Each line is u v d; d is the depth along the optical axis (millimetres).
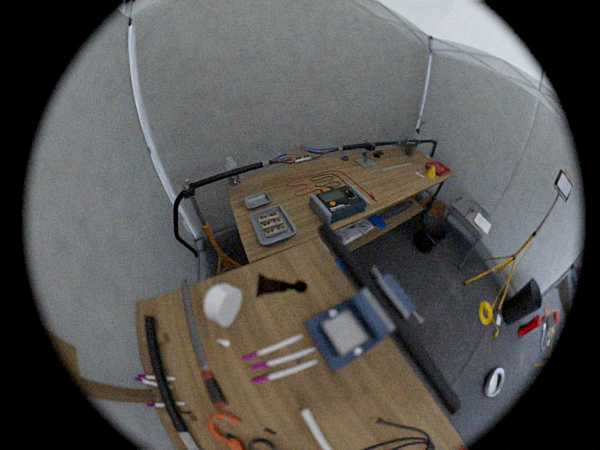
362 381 262
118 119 413
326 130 1418
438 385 150
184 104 772
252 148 1235
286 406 223
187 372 244
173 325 323
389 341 325
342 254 369
